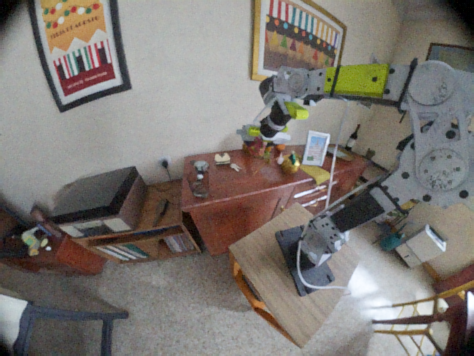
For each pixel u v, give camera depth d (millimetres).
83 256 577
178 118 600
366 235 1036
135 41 285
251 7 301
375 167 1193
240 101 641
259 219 704
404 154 70
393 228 974
